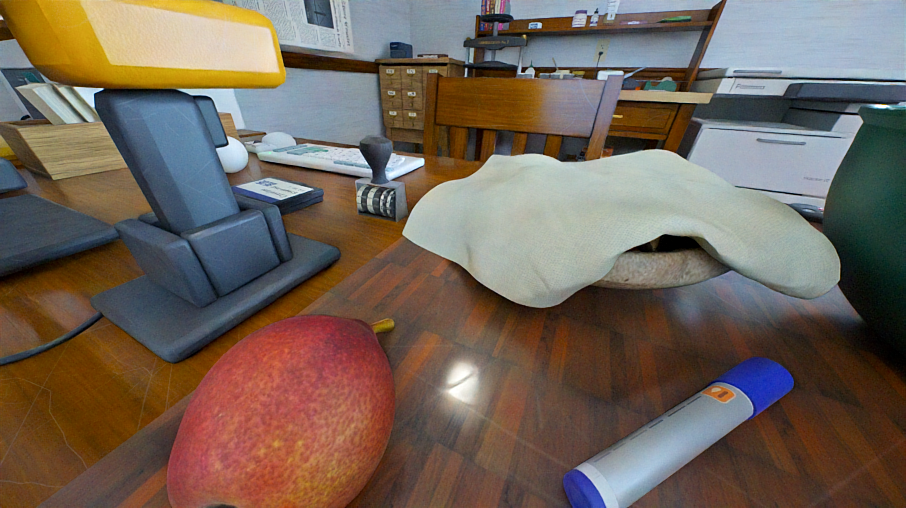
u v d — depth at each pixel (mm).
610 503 96
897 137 137
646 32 1554
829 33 1311
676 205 165
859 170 156
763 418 138
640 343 177
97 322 182
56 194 376
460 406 140
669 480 115
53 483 109
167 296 182
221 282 178
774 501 110
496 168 301
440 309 200
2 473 111
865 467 120
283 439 71
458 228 241
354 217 334
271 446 69
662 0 1494
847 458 123
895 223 135
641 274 170
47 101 417
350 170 469
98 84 119
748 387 131
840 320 200
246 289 190
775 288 165
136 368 154
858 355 173
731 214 166
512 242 187
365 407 86
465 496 109
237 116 844
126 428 127
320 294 212
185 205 164
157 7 123
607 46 1673
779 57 1411
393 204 315
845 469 119
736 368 145
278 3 1038
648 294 220
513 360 164
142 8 119
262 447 69
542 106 584
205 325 162
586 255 150
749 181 1263
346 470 80
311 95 1526
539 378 154
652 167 279
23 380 146
